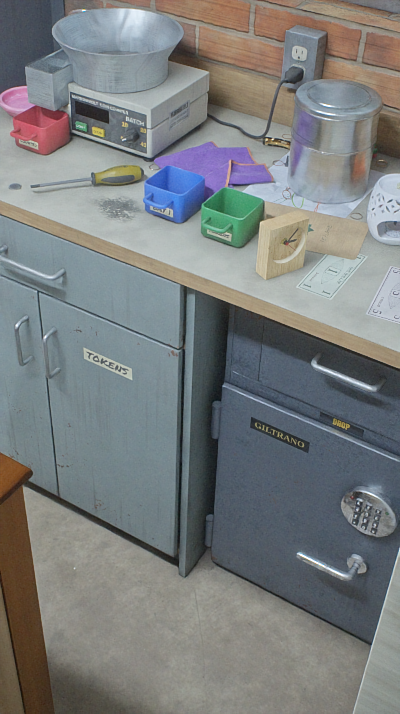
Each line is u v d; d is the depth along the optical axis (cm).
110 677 192.3
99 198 171.2
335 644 200.2
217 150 183.7
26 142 183.6
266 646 199.3
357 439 166.6
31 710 140.0
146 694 189.6
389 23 178.5
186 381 172.8
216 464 202.4
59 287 174.9
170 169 169.7
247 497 192.3
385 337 141.3
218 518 202.2
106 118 181.1
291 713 187.4
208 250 158.6
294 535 190.8
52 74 176.8
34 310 183.3
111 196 171.9
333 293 149.8
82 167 180.3
